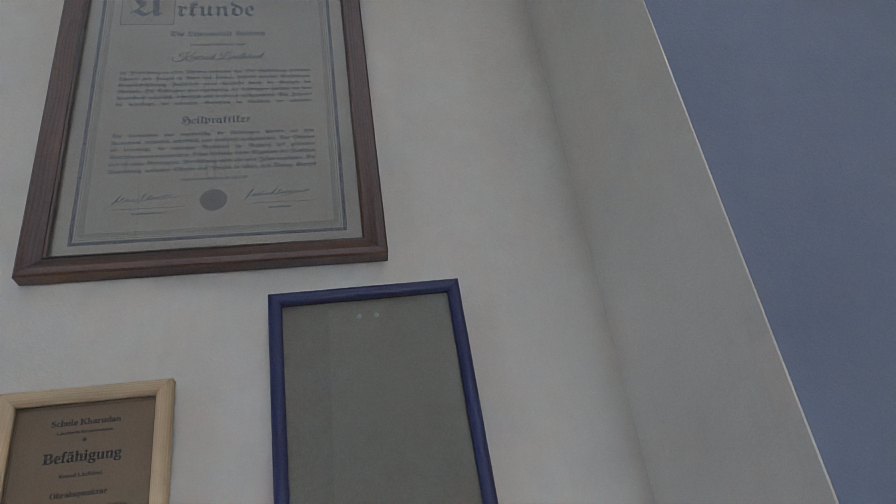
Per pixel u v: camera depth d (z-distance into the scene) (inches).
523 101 41.38
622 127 31.57
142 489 27.50
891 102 27.49
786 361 20.93
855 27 29.70
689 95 26.39
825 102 27.06
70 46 38.27
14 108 36.83
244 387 30.51
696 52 27.71
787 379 20.68
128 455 28.07
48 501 26.90
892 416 20.39
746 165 24.87
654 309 29.18
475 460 29.71
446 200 36.98
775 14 29.54
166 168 35.55
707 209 24.68
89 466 27.69
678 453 27.66
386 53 42.13
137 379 30.15
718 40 28.24
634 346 31.34
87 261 31.86
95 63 38.50
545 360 32.84
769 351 21.48
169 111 37.42
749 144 25.42
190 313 32.00
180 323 31.70
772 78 27.43
